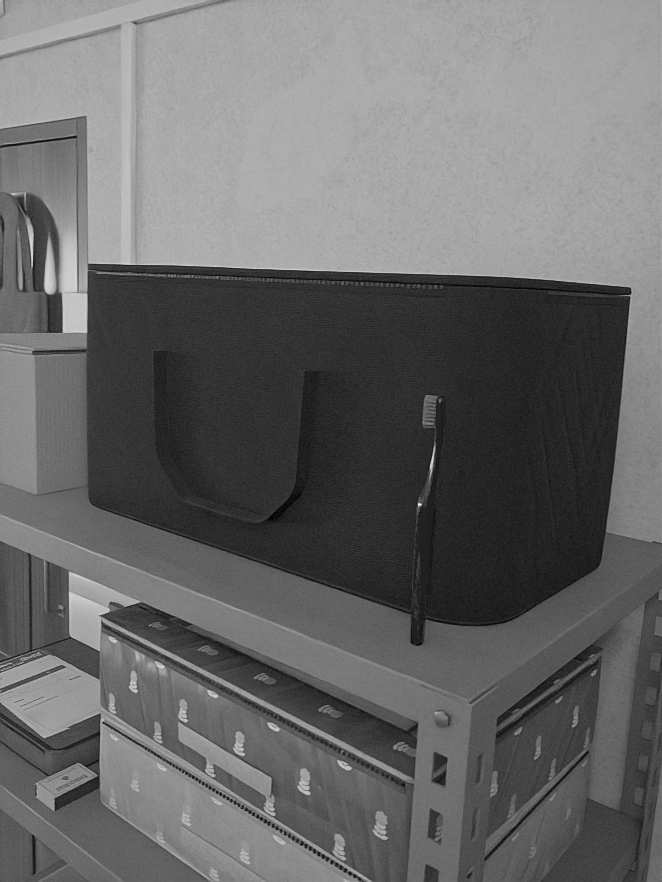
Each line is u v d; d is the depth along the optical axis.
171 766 0.759
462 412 0.560
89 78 1.350
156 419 0.741
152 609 0.841
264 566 0.694
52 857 1.711
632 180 0.820
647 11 0.794
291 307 0.643
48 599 1.553
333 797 0.620
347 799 0.611
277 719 0.656
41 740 0.891
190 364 0.724
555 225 0.875
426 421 0.526
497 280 0.543
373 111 1.005
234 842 0.712
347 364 0.613
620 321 0.678
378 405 0.599
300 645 0.564
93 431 0.830
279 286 0.649
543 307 0.562
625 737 0.888
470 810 0.495
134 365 0.775
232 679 0.701
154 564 0.686
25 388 0.874
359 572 0.628
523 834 0.710
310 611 0.603
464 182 0.937
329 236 1.070
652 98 0.799
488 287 0.545
